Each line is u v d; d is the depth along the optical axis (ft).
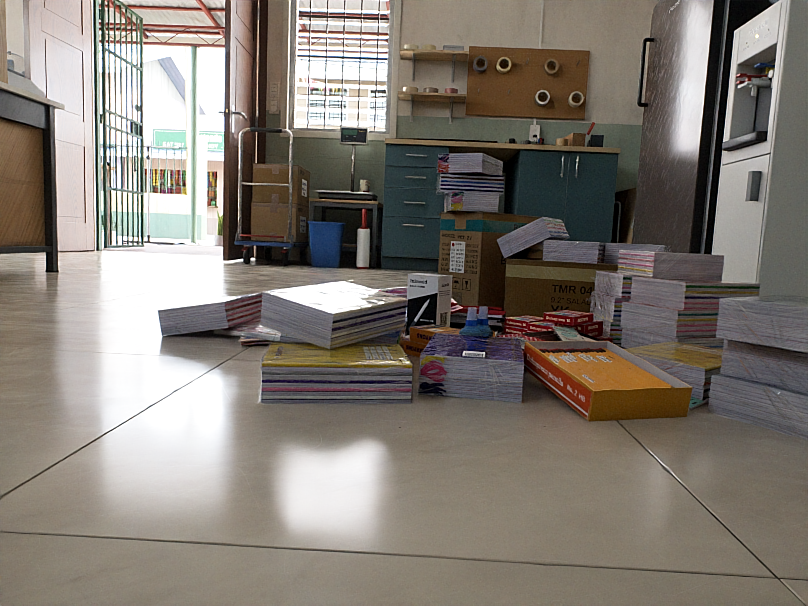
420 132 14.701
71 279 7.552
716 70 6.847
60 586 1.201
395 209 12.718
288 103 14.847
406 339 3.768
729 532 1.563
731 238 6.239
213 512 1.543
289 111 14.887
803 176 5.572
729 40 6.804
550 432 2.322
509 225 6.132
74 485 1.663
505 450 2.099
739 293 3.900
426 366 2.772
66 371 2.920
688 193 7.147
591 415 2.485
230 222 13.030
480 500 1.687
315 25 24.195
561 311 4.330
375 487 1.741
